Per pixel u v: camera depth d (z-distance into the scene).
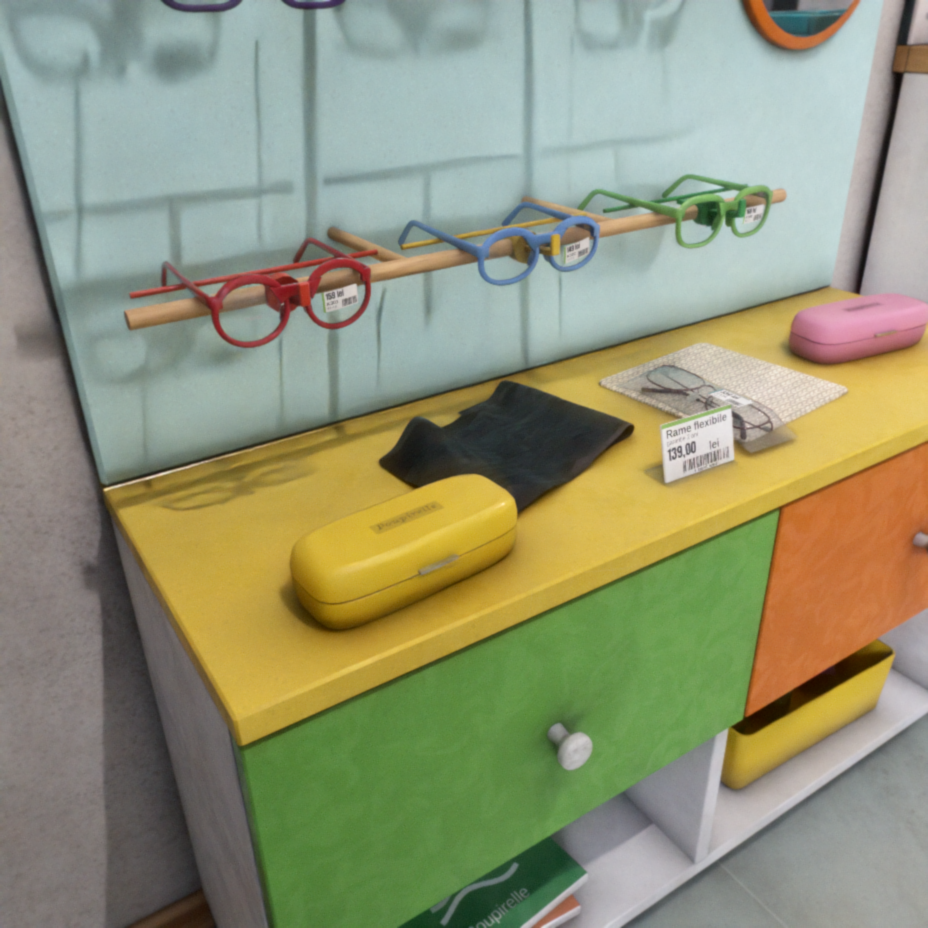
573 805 0.672
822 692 1.085
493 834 0.627
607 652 0.617
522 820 0.641
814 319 0.847
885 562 0.808
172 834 0.857
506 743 0.593
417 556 0.513
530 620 0.557
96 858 0.817
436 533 0.522
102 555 0.702
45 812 0.767
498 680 0.562
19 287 0.593
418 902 0.608
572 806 0.671
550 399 0.758
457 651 0.531
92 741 0.765
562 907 0.823
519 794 0.625
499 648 0.550
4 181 0.564
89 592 0.709
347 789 0.523
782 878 0.967
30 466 0.644
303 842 0.519
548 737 0.616
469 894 0.824
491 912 0.807
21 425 0.629
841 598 0.787
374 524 0.531
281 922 0.537
